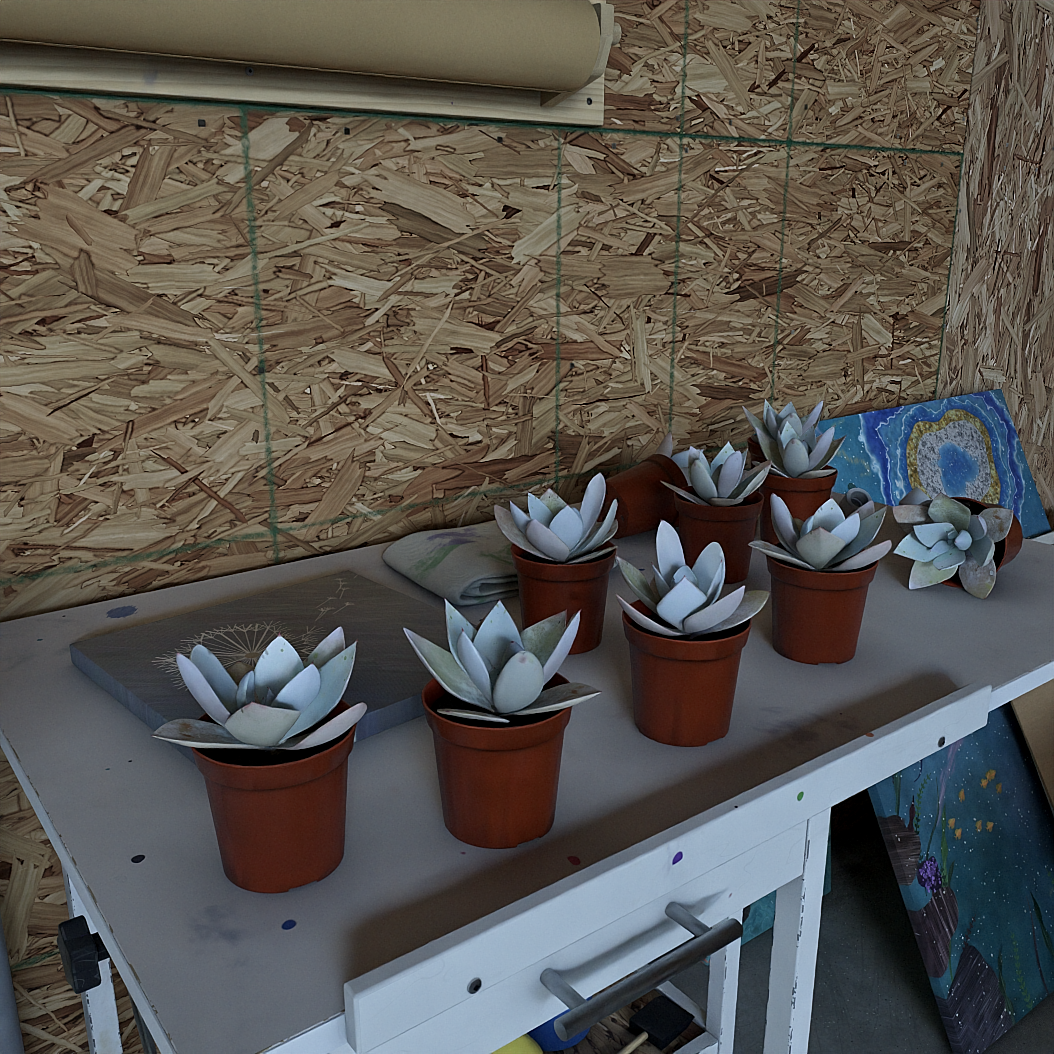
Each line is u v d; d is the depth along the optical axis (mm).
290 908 509
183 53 825
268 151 977
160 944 484
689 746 664
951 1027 1394
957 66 1592
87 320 914
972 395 1805
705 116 1301
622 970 633
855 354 1603
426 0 901
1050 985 1518
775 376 1499
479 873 536
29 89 849
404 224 1081
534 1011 592
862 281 1572
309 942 485
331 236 1035
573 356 1261
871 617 882
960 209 1684
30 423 905
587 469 1317
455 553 964
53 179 872
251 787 493
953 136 1628
